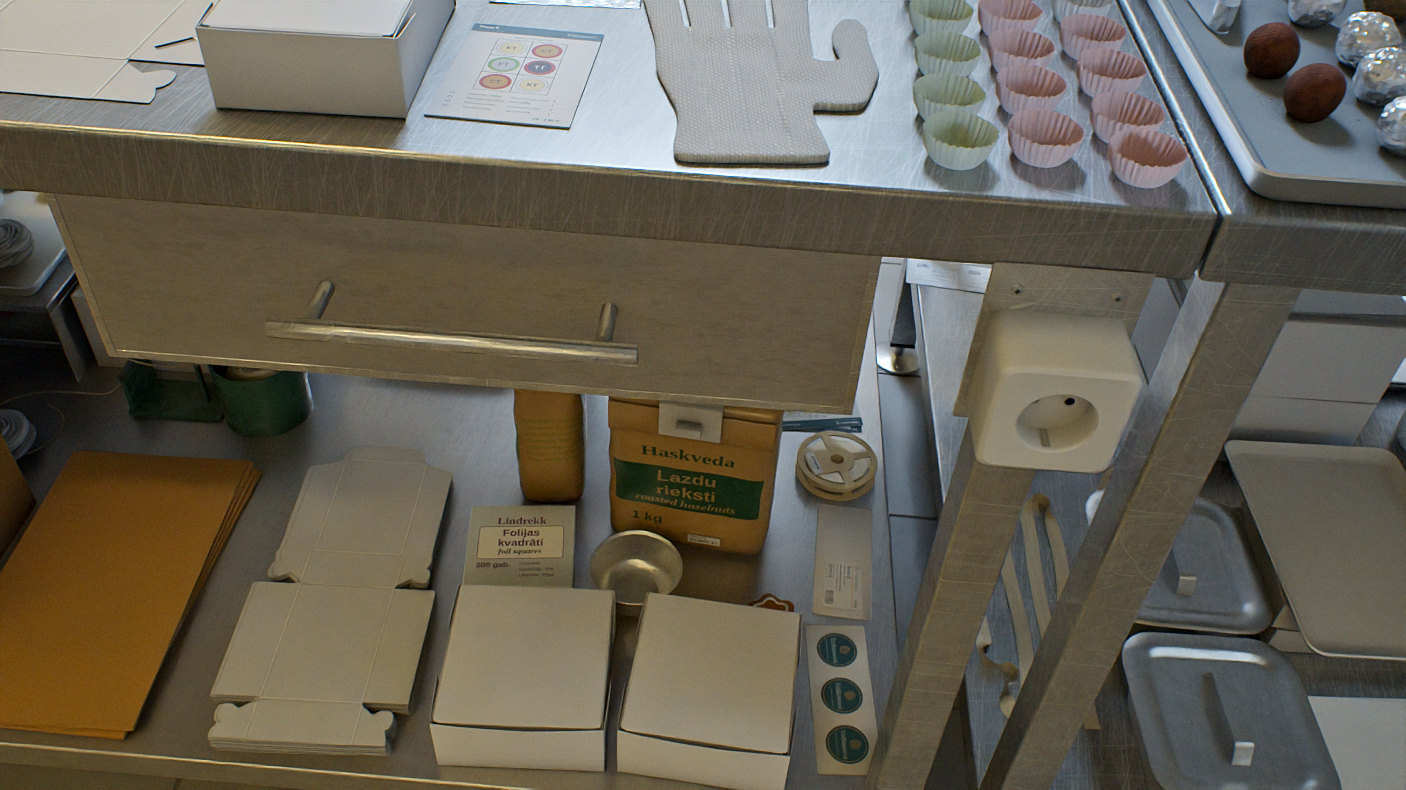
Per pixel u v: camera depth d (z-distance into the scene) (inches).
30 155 22.21
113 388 54.02
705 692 39.96
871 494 51.10
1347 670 45.24
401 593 44.96
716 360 26.07
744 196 21.70
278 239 24.63
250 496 49.45
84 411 52.81
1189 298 25.57
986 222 21.71
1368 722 42.99
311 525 47.30
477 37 25.15
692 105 23.06
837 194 21.52
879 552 48.65
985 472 27.88
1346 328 47.85
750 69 24.48
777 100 23.50
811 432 53.85
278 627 43.55
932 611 31.70
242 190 22.42
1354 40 25.04
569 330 25.78
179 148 21.87
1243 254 21.78
